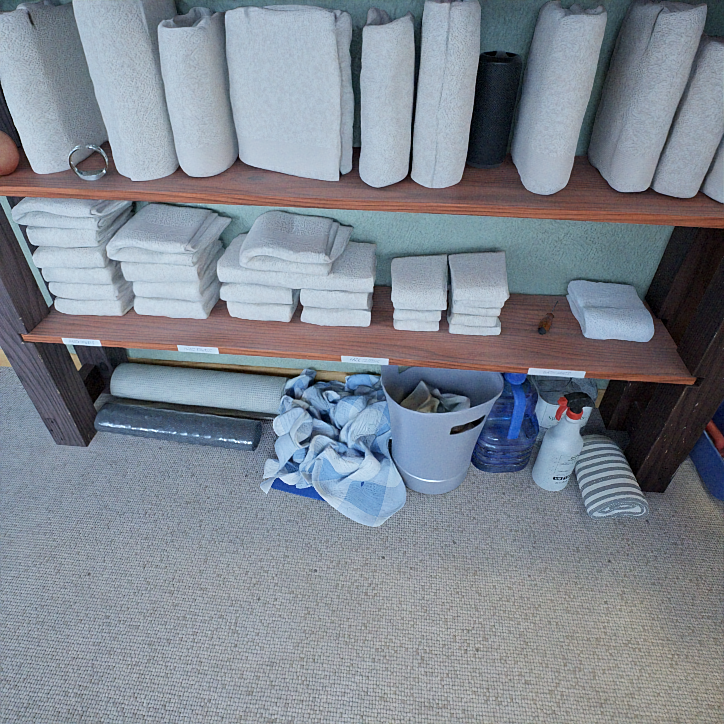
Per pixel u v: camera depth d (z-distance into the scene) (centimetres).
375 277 119.0
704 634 100.0
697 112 78.5
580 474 124.8
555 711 89.8
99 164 98.4
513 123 103.6
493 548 114.3
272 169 94.5
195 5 95.4
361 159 89.1
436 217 118.1
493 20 92.7
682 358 105.8
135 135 86.3
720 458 120.3
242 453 134.9
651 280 123.1
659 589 107.1
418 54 97.3
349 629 100.6
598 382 144.9
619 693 92.0
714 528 118.3
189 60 80.6
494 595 106.0
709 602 104.9
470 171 96.4
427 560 112.0
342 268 109.6
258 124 90.1
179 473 129.7
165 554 112.6
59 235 104.7
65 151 94.2
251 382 142.5
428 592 106.5
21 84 84.7
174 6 90.2
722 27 89.9
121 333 112.9
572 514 121.2
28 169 96.3
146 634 99.5
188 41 79.1
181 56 79.7
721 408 136.3
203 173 91.2
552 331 114.6
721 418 136.2
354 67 99.8
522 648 98.0
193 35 79.3
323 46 78.3
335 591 106.5
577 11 79.2
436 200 85.5
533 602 104.9
